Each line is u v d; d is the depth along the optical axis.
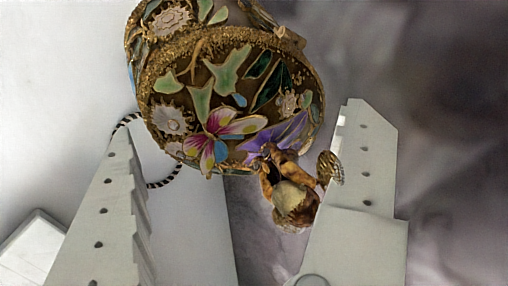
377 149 0.093
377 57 0.156
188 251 0.337
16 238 0.247
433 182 0.160
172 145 0.092
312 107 0.098
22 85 0.221
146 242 0.089
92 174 0.265
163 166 0.286
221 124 0.083
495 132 0.133
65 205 0.267
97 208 0.082
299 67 0.090
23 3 0.203
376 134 0.096
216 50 0.079
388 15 0.145
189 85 0.081
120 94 0.248
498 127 0.131
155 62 0.079
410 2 0.137
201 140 0.086
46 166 0.249
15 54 0.212
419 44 0.141
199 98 0.081
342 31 0.164
